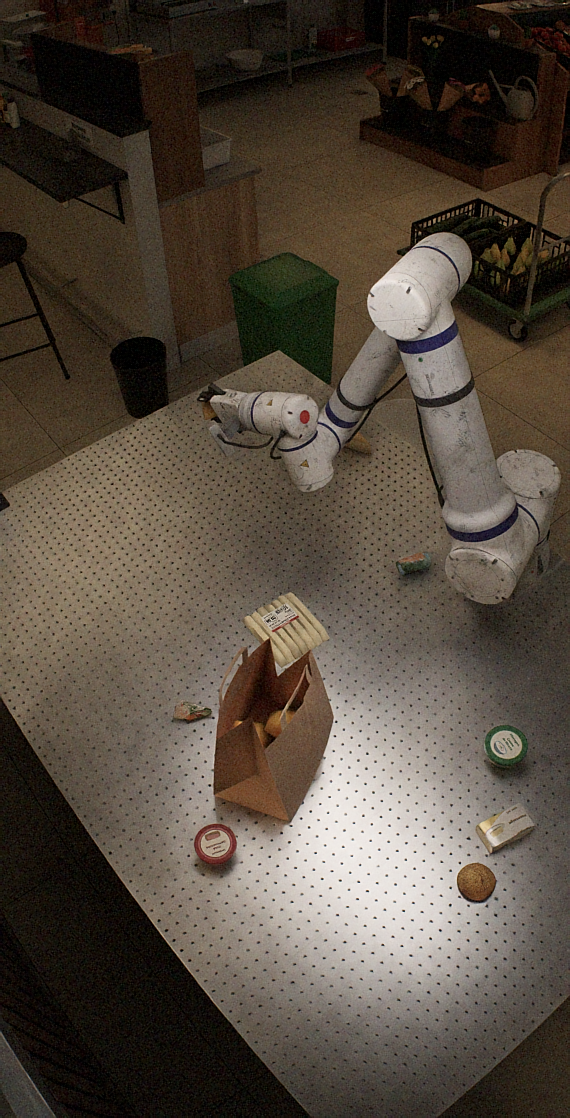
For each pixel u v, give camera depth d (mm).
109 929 2210
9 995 1523
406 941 1431
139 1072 1914
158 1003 2058
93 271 4068
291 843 1577
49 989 2074
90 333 4289
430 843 1567
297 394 1822
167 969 2130
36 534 2165
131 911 2251
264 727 1662
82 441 3684
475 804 1621
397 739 1732
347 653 1888
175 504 2228
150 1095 1868
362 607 1977
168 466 2332
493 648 1884
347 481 2272
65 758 1711
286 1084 1245
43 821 2448
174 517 2195
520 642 1893
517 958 1393
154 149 3267
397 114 5766
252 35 7099
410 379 1540
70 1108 1309
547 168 5616
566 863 1520
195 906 1487
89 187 3159
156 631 1942
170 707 1799
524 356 4048
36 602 2007
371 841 1584
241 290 3518
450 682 1826
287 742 1500
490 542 1682
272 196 5375
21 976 1819
